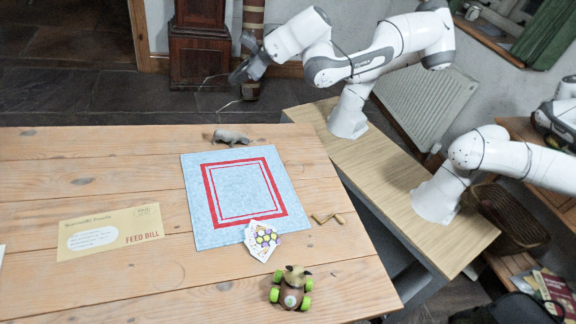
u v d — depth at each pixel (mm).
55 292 626
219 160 972
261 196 902
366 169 1325
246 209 859
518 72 1714
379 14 2764
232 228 807
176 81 2415
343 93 1353
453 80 1990
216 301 675
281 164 1014
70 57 2504
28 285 625
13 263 649
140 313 629
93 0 3337
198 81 2465
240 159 993
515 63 1693
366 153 1404
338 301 728
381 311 732
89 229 732
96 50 2653
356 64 851
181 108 2320
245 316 665
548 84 1578
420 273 1530
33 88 2155
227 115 2371
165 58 2513
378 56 852
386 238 1515
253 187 921
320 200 942
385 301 752
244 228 814
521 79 1701
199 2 2104
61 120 1992
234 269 734
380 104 2874
